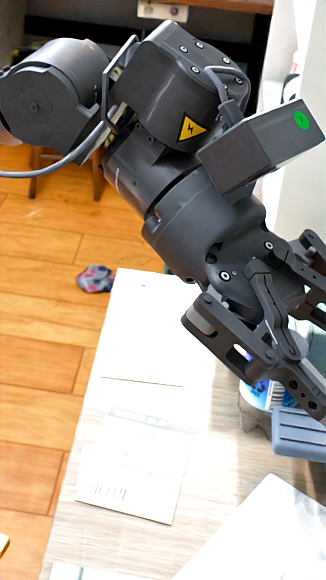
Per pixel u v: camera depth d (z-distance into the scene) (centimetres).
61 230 310.1
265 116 55.0
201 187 59.0
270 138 54.3
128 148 61.3
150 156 60.6
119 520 97.0
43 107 60.9
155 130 59.5
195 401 114.1
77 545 93.8
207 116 58.4
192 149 60.3
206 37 381.0
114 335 123.8
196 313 54.9
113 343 122.3
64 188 335.9
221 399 114.8
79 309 272.0
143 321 127.1
